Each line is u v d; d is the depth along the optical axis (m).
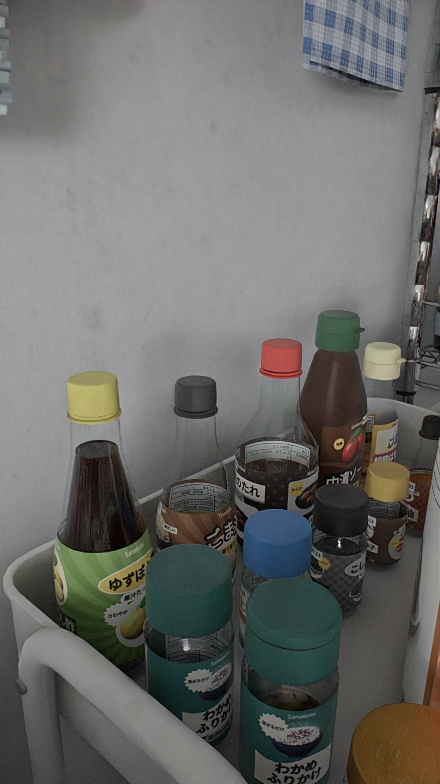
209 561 0.333
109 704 0.278
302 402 0.551
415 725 0.260
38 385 0.433
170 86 0.451
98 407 0.347
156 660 0.327
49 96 0.387
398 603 0.473
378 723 0.261
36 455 0.446
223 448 0.600
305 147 0.578
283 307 0.614
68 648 0.304
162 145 0.459
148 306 0.488
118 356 0.478
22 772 0.512
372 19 0.486
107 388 0.347
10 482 0.436
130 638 0.387
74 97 0.399
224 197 0.518
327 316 0.530
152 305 0.490
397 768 0.242
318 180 0.605
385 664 0.415
